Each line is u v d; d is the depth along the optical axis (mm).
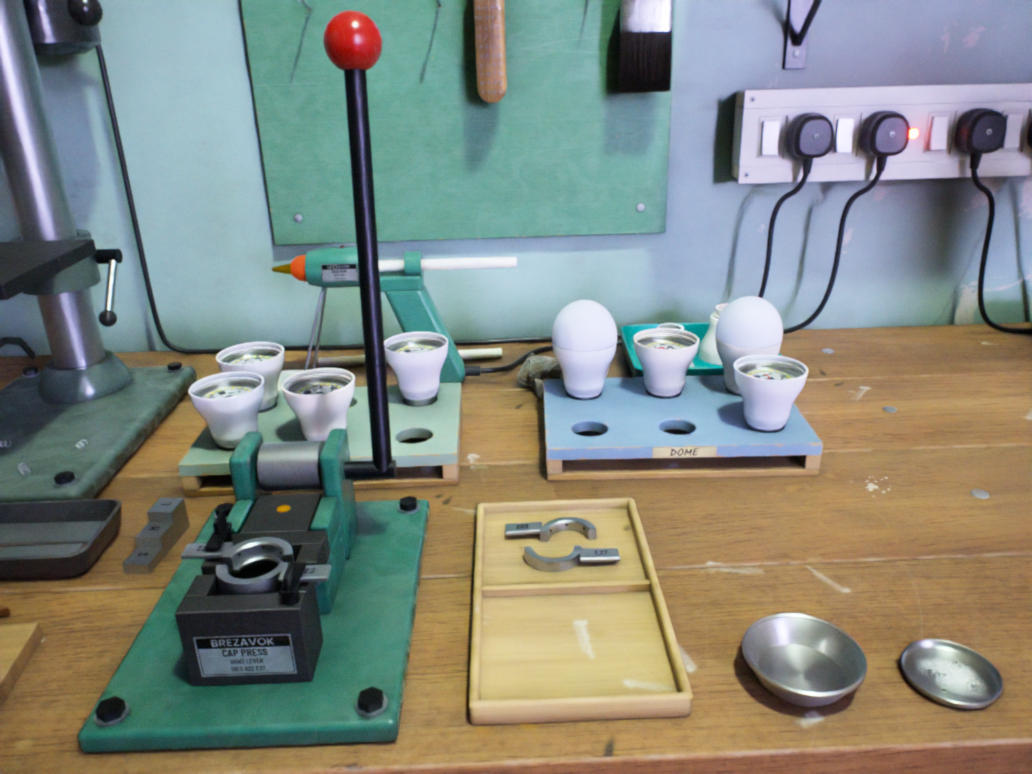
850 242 945
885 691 435
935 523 582
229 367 690
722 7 844
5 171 708
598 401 723
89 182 895
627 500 597
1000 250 953
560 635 474
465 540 578
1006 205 933
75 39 732
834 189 920
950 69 874
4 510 598
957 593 509
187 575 524
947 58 869
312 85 852
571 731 416
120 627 500
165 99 864
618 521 585
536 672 447
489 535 573
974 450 682
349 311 961
